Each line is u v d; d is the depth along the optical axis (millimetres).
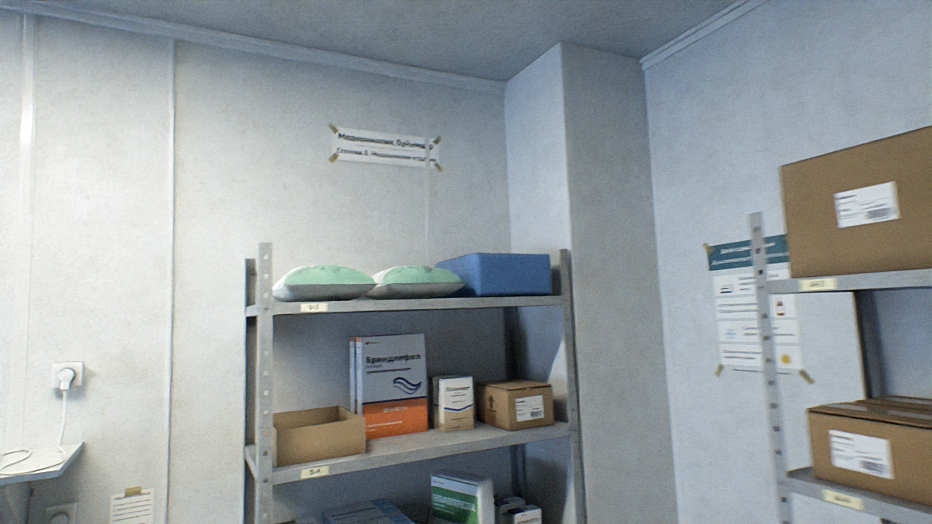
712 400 1888
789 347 1652
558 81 2007
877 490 1124
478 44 2004
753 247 1311
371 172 2057
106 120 1702
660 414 2028
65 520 1514
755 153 1756
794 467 1640
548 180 2058
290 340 1866
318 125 1988
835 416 1192
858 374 1490
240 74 1888
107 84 1714
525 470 2179
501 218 2287
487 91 2313
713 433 1884
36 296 1582
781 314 1675
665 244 2075
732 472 1820
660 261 2093
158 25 1782
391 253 2058
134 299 1683
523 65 2187
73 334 1609
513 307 2227
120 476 1623
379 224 2049
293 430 1506
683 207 2003
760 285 1294
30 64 1632
